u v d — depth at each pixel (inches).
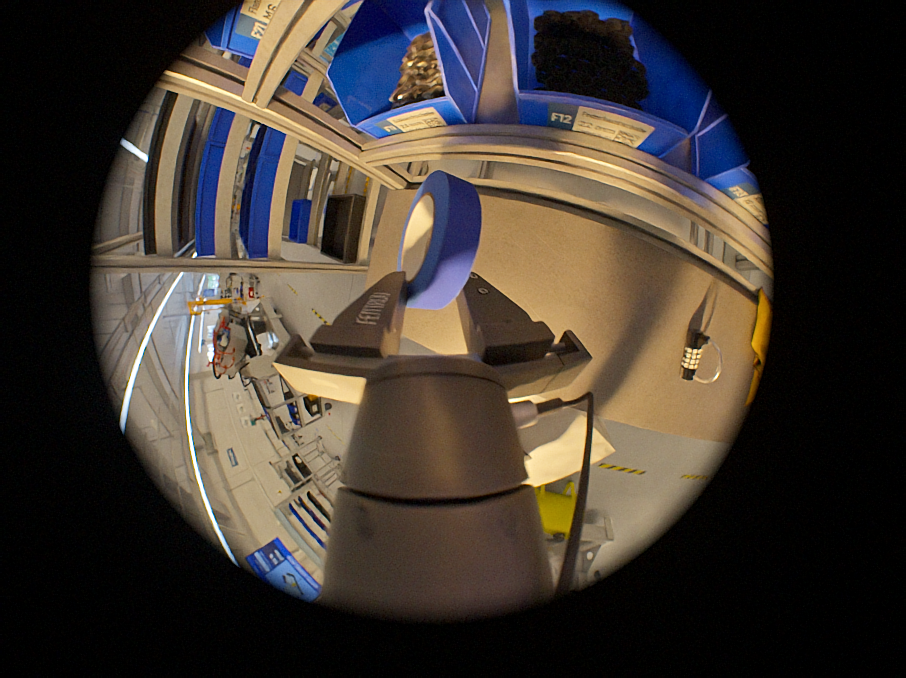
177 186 6.20
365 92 5.73
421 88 6.23
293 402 52.48
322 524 36.66
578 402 1.98
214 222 11.63
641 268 5.78
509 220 9.44
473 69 4.23
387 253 13.75
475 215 4.00
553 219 8.23
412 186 13.42
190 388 127.05
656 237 5.68
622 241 6.31
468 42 3.15
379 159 8.83
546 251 8.55
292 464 62.40
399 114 5.58
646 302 5.63
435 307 5.35
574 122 3.37
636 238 5.83
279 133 14.04
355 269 33.17
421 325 12.47
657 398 4.54
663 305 4.99
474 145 5.54
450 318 11.41
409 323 12.95
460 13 1.97
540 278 8.78
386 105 7.12
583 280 7.60
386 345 2.89
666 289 4.89
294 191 48.22
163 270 6.02
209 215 10.78
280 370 2.34
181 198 8.84
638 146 2.57
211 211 10.85
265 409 41.44
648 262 5.51
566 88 3.09
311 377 2.34
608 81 2.08
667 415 3.77
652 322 5.37
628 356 6.08
